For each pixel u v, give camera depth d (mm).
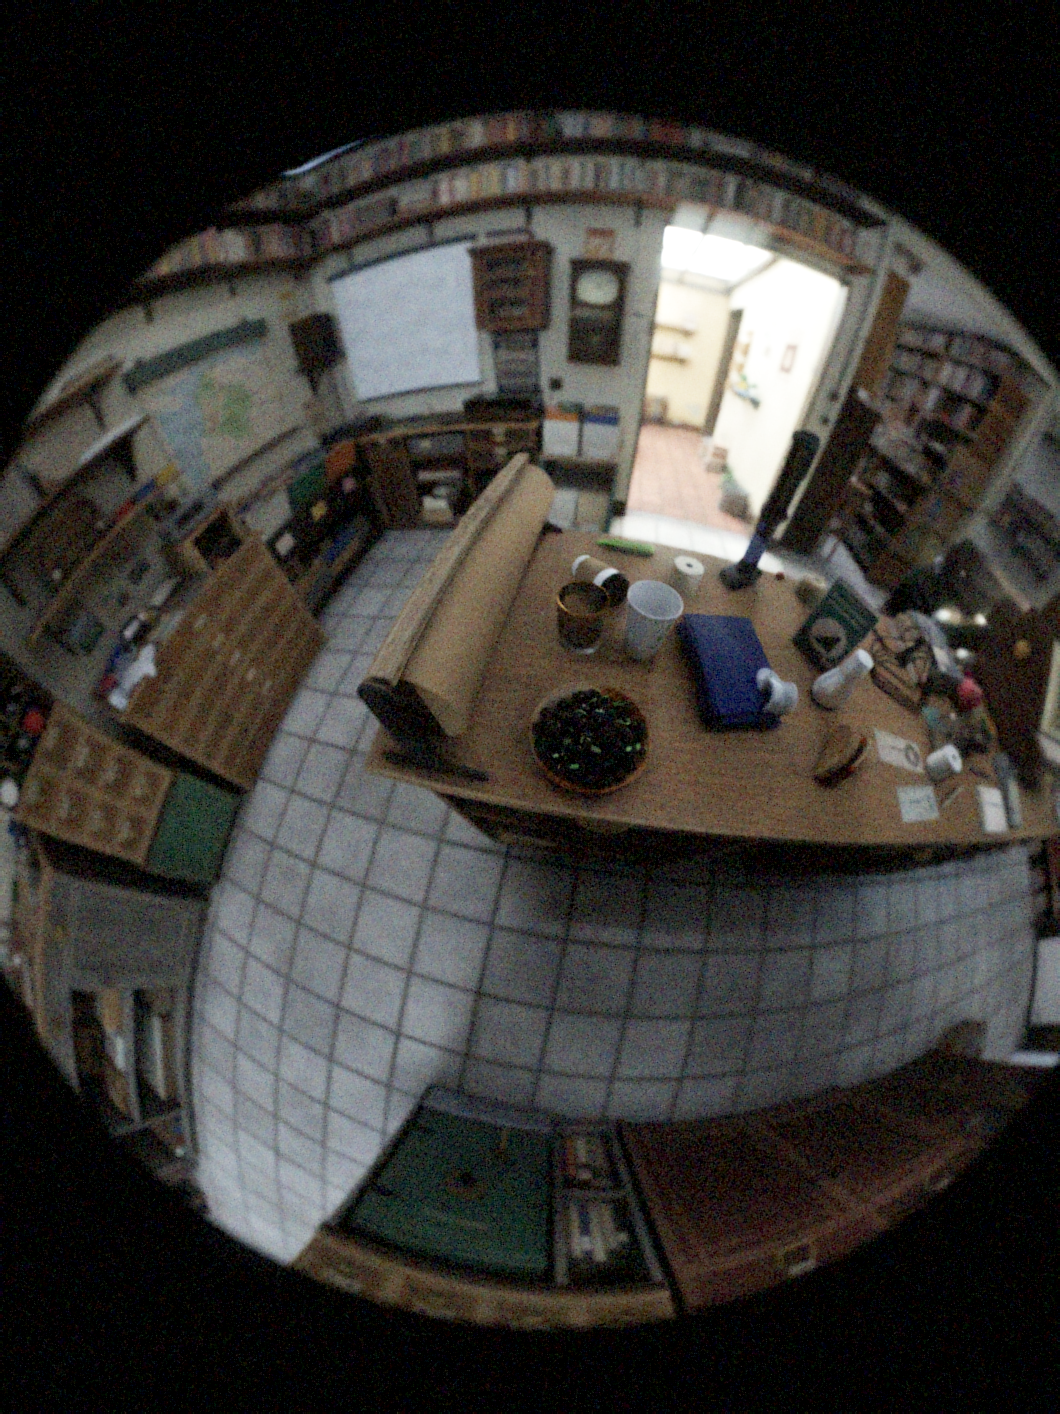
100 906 410
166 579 959
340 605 1921
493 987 1015
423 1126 528
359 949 1039
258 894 1083
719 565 663
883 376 1405
